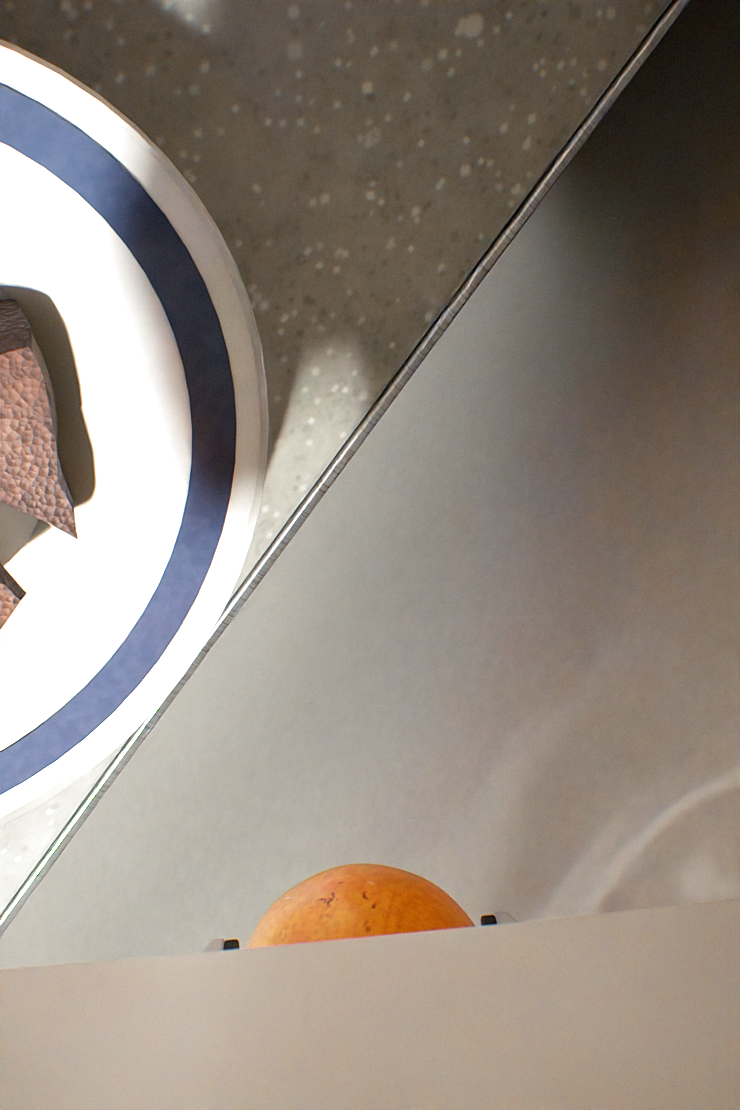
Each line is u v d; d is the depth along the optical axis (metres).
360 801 0.286
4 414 0.207
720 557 0.248
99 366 0.218
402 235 0.246
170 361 0.218
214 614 0.241
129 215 0.204
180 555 0.235
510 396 0.303
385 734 0.288
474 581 0.288
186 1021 0.126
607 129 0.317
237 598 0.268
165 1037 0.123
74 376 0.222
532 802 0.255
